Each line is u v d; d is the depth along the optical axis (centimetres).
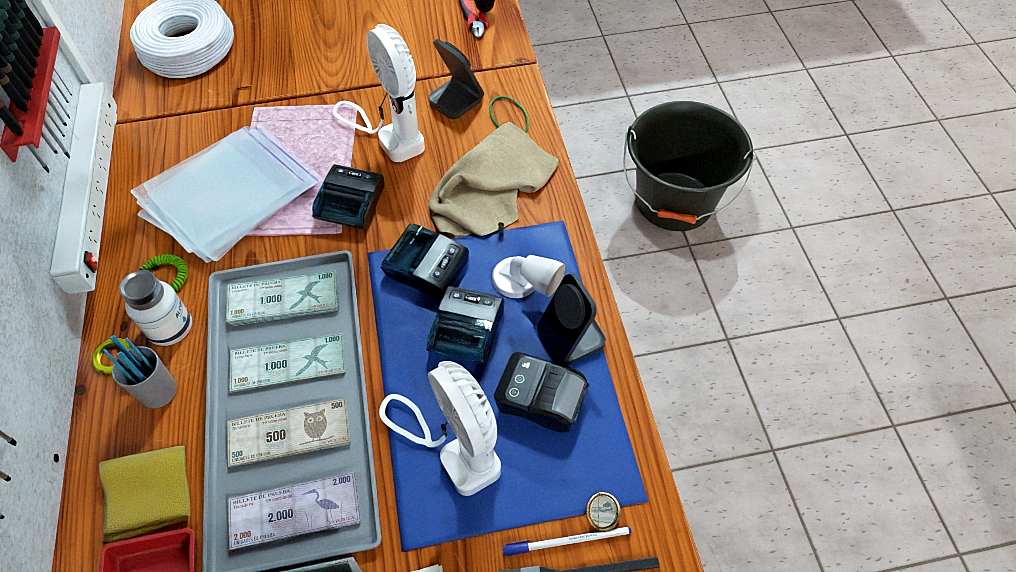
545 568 87.8
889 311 196.8
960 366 187.8
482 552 89.5
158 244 115.2
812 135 231.4
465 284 110.1
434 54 138.0
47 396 94.6
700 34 257.8
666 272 204.5
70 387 100.7
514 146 123.9
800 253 207.3
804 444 177.5
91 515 92.6
